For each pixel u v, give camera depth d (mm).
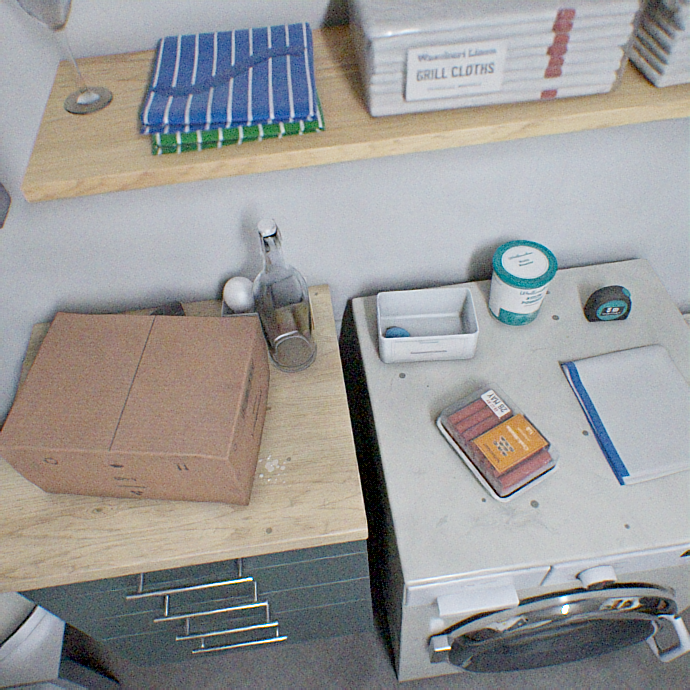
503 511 930
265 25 816
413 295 1125
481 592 938
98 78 776
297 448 994
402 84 657
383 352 1083
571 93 679
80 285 1137
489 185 1078
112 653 1623
